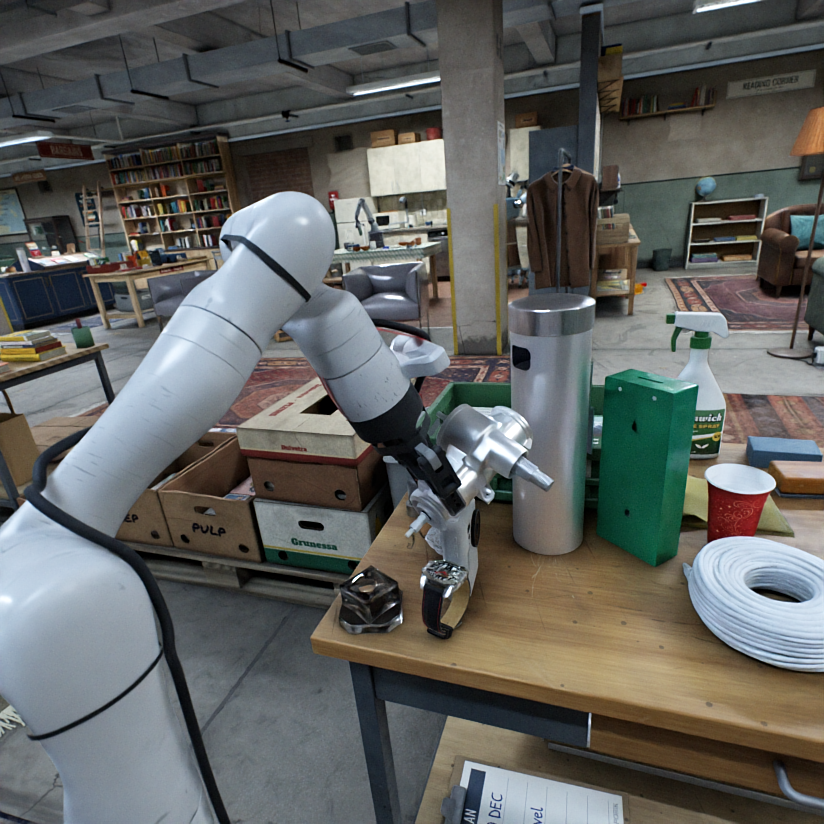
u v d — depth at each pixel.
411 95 8.502
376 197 9.364
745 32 6.857
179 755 0.392
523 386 0.687
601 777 1.013
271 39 5.336
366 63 8.155
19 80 6.924
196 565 2.069
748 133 7.400
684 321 0.914
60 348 2.486
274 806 1.213
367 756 0.762
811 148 3.291
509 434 0.625
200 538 1.896
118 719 0.337
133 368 5.262
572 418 0.685
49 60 6.666
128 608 0.331
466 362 4.413
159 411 0.369
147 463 0.385
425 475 0.546
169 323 0.391
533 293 5.610
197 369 0.374
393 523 0.876
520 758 1.062
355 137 9.135
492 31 3.669
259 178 9.980
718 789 0.971
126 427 0.369
